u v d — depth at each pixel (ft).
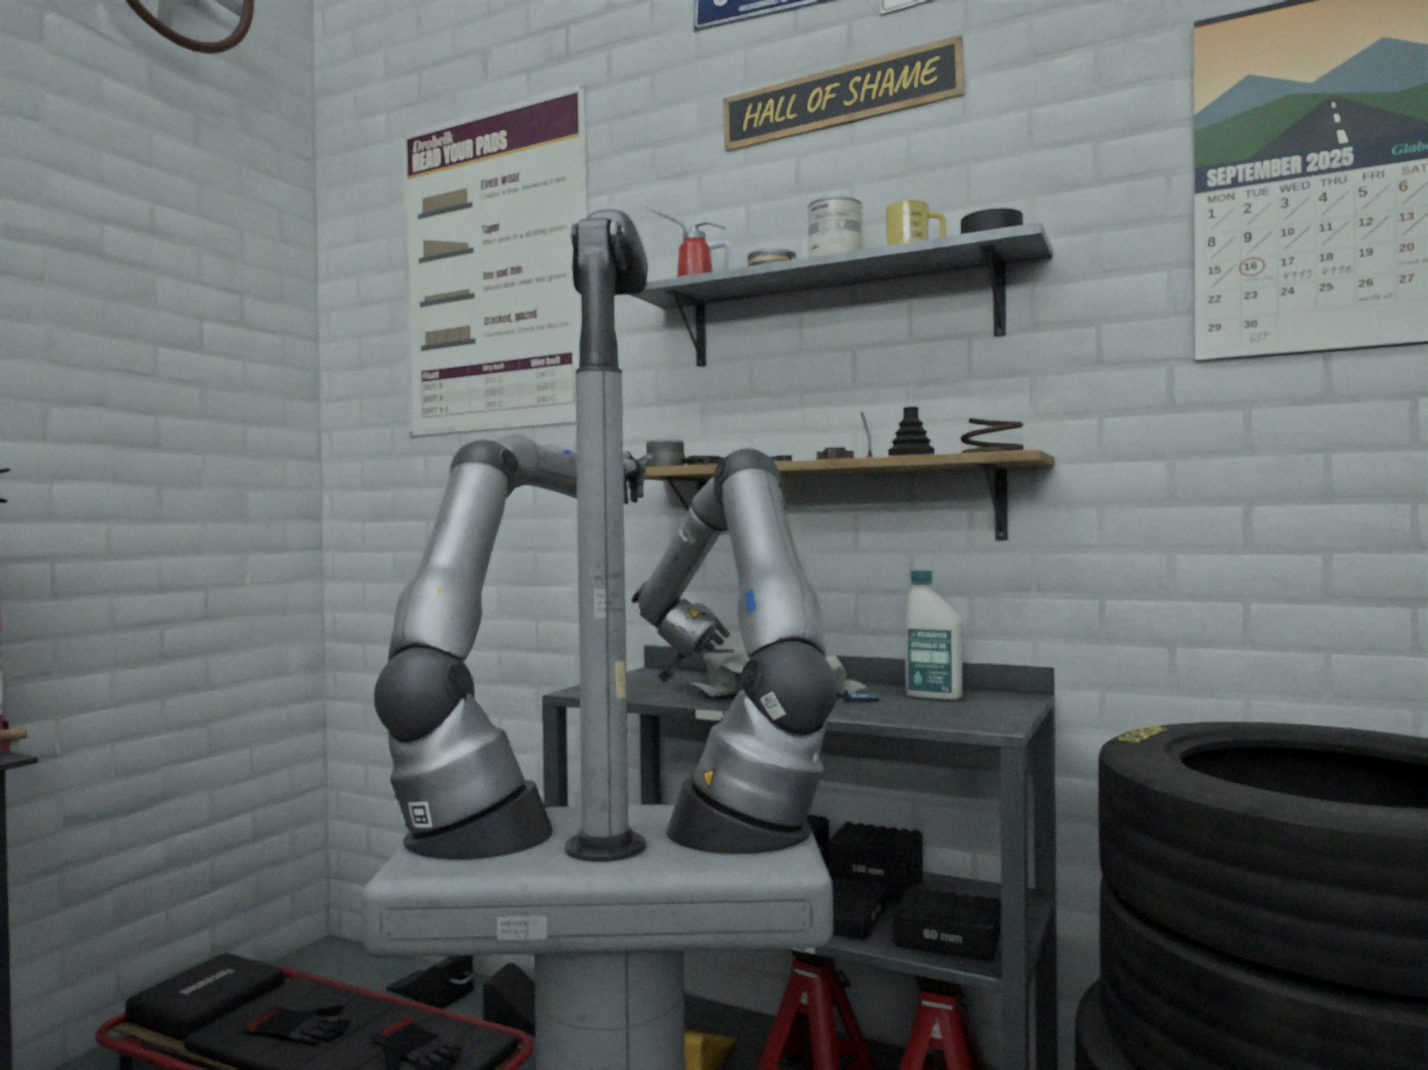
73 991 6.835
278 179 8.435
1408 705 5.083
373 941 3.085
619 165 7.280
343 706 8.748
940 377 6.190
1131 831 4.085
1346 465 5.187
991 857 6.096
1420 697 5.054
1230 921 3.637
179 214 7.593
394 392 8.394
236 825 8.022
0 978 4.425
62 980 6.772
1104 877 4.409
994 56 5.996
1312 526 5.265
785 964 6.766
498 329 7.819
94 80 7.000
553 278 7.557
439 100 8.091
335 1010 6.694
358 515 8.618
